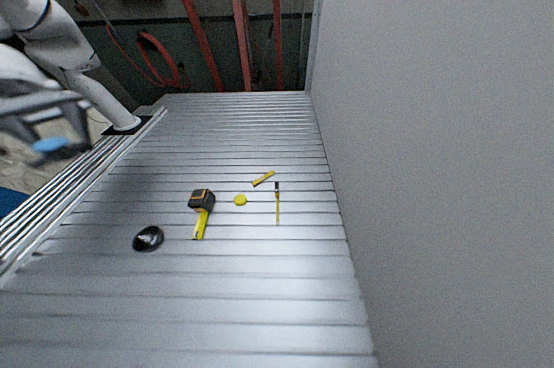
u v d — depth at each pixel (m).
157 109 0.808
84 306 0.328
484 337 0.124
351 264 0.367
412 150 0.195
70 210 0.471
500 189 0.115
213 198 0.471
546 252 0.095
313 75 0.867
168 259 0.384
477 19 0.129
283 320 0.315
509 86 0.110
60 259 0.389
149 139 0.707
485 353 0.124
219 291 0.340
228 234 0.420
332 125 0.524
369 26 0.293
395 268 0.226
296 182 0.542
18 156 0.730
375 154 0.275
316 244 0.398
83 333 0.301
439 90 0.161
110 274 0.375
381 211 0.259
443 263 0.157
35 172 0.782
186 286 0.347
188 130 0.749
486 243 0.123
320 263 0.370
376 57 0.271
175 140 0.699
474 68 0.131
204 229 0.431
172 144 0.679
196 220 0.448
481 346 0.126
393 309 0.230
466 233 0.137
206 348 0.293
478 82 0.128
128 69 1.668
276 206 0.467
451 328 0.149
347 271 0.358
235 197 0.481
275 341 0.289
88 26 1.371
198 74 1.701
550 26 0.093
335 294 0.331
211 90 1.853
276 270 0.363
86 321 0.312
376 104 0.272
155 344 0.290
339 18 0.452
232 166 0.586
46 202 0.454
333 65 0.510
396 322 0.224
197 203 0.406
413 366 0.194
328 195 0.491
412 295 0.196
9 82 0.259
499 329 0.115
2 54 0.271
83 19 1.333
